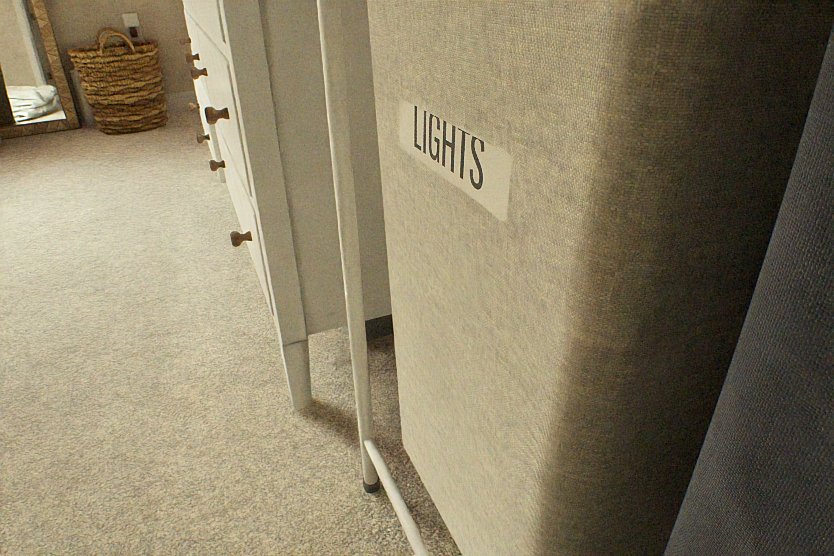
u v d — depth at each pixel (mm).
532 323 282
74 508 711
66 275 1267
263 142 647
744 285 256
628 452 293
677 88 181
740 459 174
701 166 200
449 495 501
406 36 342
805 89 203
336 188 506
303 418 857
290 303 770
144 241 1418
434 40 307
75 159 2063
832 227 130
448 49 294
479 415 382
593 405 266
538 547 348
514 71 241
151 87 2333
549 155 233
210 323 1087
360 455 791
